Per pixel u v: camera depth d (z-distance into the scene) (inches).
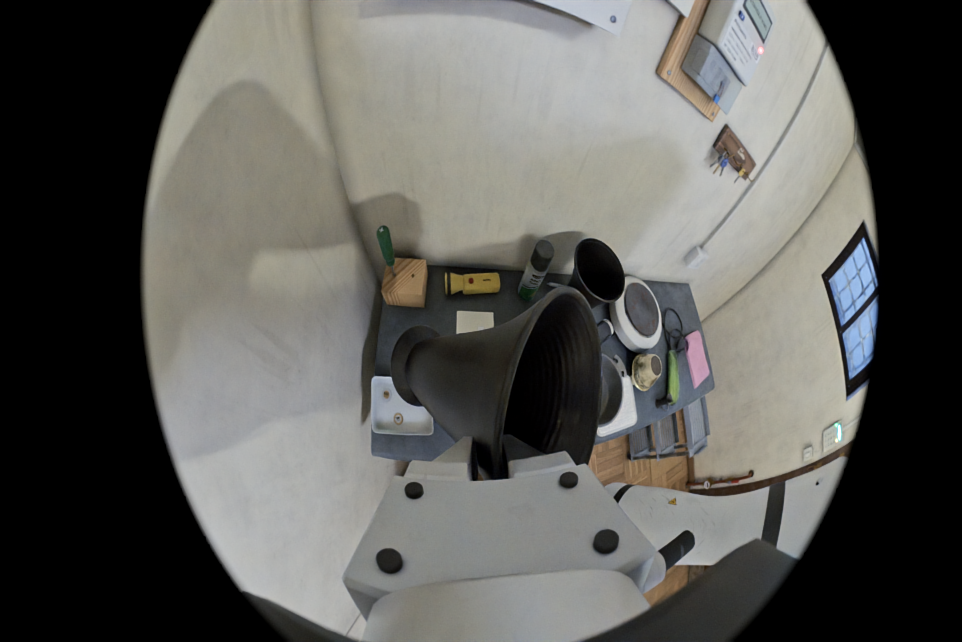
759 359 33.77
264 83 4.39
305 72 7.28
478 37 9.84
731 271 33.73
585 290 18.55
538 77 11.93
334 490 10.99
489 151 15.87
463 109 13.22
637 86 11.78
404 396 9.47
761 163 13.87
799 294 22.24
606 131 14.74
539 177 17.94
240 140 3.98
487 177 17.61
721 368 47.33
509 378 3.76
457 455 3.55
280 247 8.36
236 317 4.80
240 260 5.14
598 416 7.11
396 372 9.30
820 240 14.98
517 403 8.36
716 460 40.40
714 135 13.31
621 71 11.18
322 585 4.53
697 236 24.47
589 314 6.79
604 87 12.19
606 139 15.25
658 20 7.97
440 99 12.46
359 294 20.83
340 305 16.54
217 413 2.59
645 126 14.06
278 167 7.27
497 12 8.81
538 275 22.13
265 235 6.95
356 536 11.79
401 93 11.60
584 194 19.43
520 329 4.37
